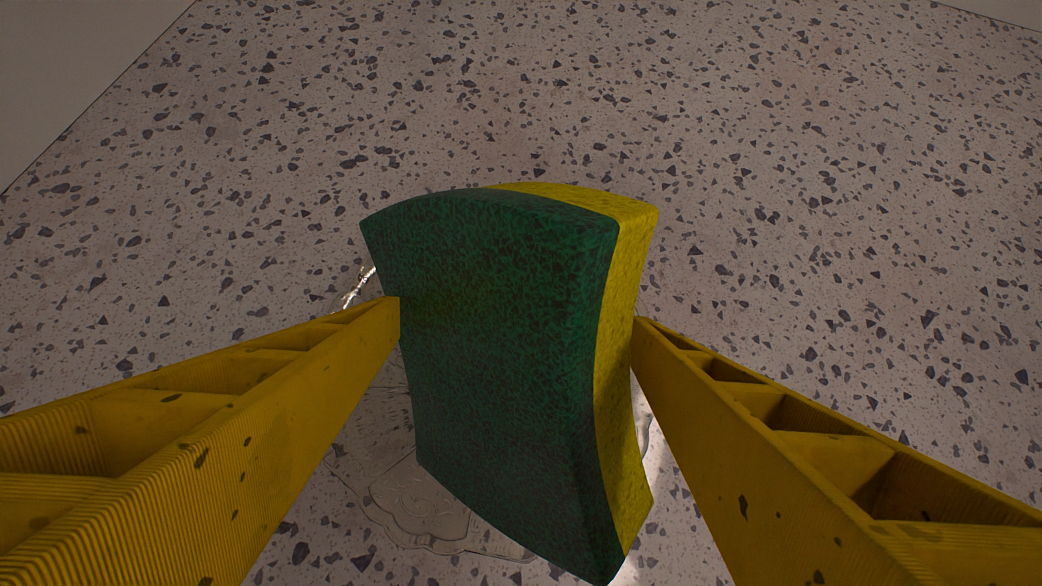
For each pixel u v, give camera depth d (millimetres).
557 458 78
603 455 85
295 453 53
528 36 454
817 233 386
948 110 457
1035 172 432
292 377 51
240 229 347
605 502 85
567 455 76
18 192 345
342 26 440
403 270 93
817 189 404
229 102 394
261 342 60
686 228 378
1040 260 392
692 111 430
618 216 65
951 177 422
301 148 380
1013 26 519
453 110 409
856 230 390
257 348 58
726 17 488
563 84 432
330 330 69
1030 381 346
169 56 409
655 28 473
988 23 518
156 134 375
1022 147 444
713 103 436
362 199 365
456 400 96
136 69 400
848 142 429
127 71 399
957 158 432
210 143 376
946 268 381
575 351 69
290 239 347
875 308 361
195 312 319
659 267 361
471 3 467
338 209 360
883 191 409
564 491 80
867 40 490
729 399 55
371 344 79
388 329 89
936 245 390
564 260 61
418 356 101
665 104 431
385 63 425
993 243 395
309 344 70
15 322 307
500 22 459
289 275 335
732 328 345
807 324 351
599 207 68
